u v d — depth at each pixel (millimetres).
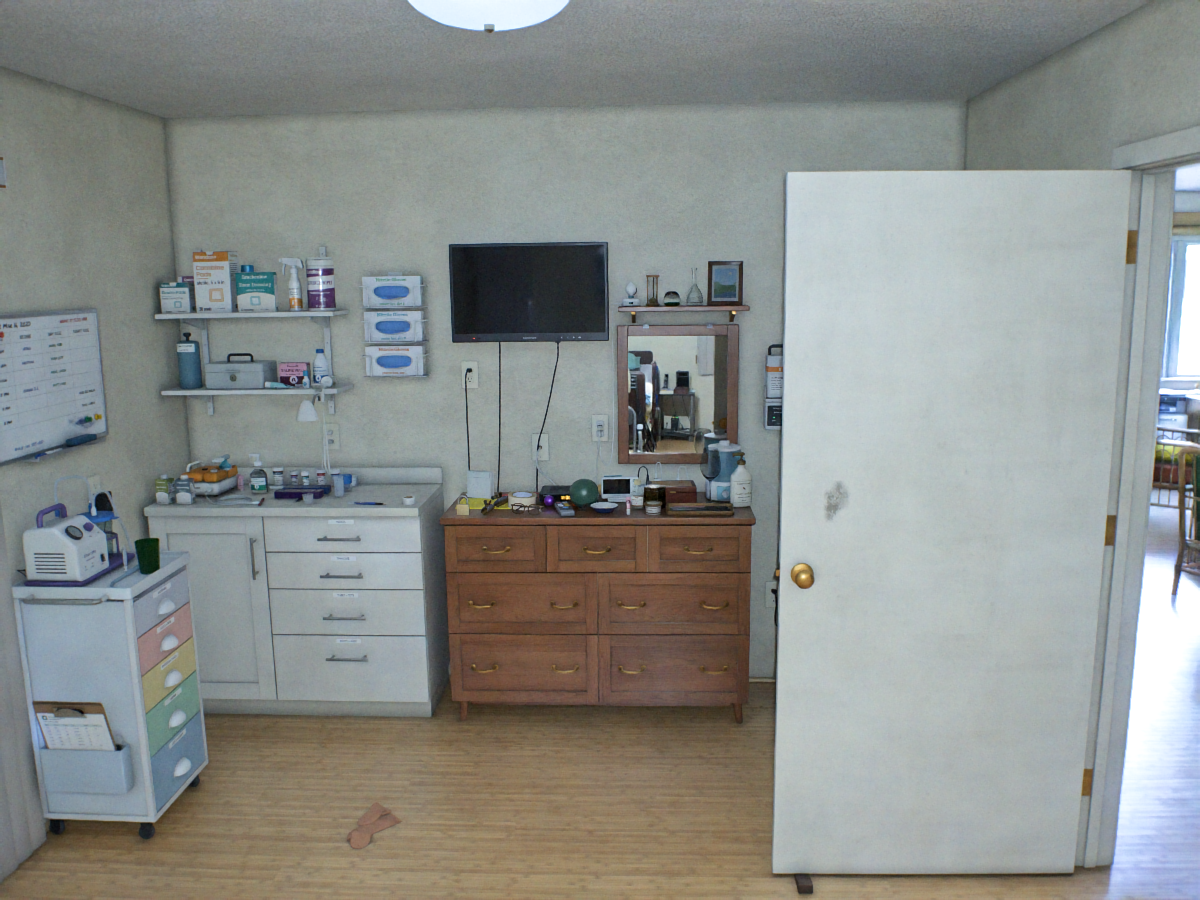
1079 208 2528
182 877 2913
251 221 4064
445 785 3456
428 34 2727
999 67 3224
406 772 3550
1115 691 2802
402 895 2830
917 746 2808
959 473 2664
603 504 3869
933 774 2821
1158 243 2579
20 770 2960
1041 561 2697
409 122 3966
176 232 4086
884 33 2766
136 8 2382
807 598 2745
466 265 3948
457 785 3456
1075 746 2788
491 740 3794
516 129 3953
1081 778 2804
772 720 3933
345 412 4189
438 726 3917
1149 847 2991
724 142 3926
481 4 2112
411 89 3529
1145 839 3035
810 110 3889
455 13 2159
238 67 3091
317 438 4215
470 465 4205
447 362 4132
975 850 2858
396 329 4061
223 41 2746
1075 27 2682
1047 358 2599
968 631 2741
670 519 3715
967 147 3856
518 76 3332
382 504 3802
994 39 2832
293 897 2820
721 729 3862
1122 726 2820
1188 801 3247
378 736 3833
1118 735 2825
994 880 2853
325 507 3776
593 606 3795
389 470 4188
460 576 3798
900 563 2716
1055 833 2838
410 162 3994
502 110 3942
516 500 3856
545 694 3868
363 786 3452
